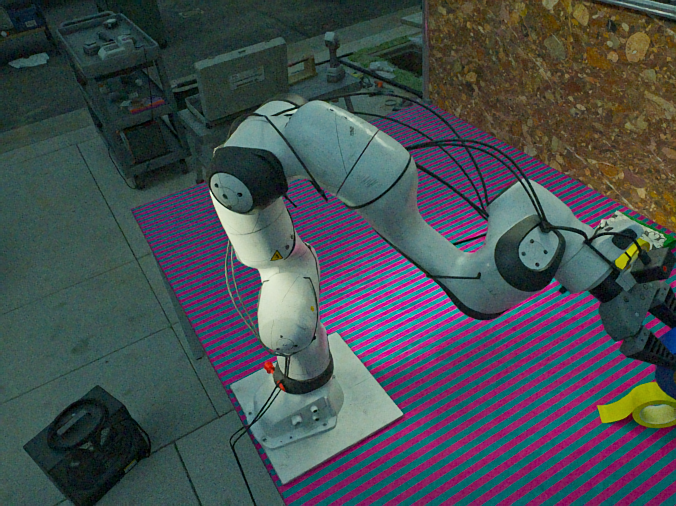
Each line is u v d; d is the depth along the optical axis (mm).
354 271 1633
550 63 1772
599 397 1231
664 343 823
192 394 2344
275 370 1195
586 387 1253
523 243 743
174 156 3620
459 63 2153
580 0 1593
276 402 1191
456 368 1330
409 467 1152
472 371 1319
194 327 1525
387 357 1377
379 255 1676
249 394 1321
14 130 4631
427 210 1824
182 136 3583
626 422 1178
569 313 1425
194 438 2180
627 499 1058
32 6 5885
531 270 733
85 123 4594
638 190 1670
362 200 754
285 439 1209
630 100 1578
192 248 1799
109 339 2641
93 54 3336
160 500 1998
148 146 3586
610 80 1608
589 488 1081
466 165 2007
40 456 1841
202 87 2856
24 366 2565
